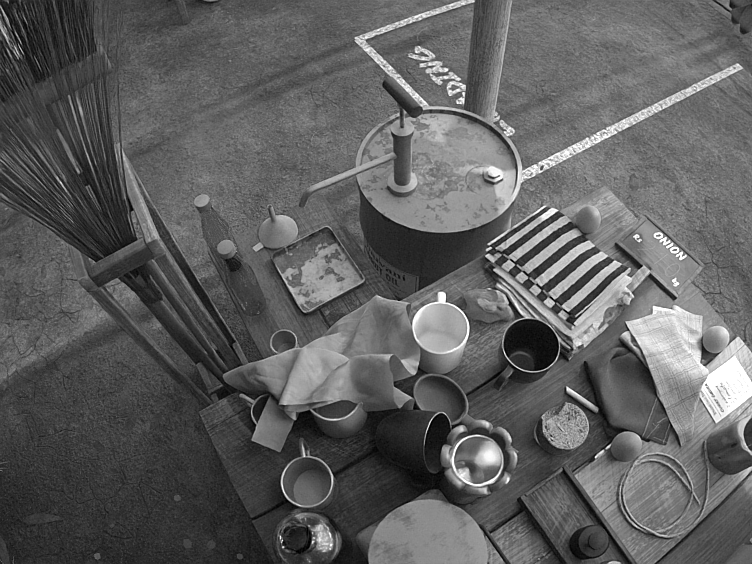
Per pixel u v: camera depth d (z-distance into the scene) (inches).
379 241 47.15
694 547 27.56
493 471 27.01
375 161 40.45
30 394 66.52
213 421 32.58
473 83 51.05
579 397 32.38
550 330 31.54
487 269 37.24
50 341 70.55
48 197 28.60
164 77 97.35
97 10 112.88
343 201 80.96
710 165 83.76
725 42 101.18
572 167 83.45
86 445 63.20
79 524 58.02
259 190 82.48
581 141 86.21
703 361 33.51
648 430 30.40
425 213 43.33
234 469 31.10
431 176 45.17
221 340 47.03
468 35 100.41
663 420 31.58
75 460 62.15
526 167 83.52
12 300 74.00
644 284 36.55
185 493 60.51
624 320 35.24
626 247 37.59
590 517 28.64
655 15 105.74
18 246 79.01
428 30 101.35
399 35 100.66
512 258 36.76
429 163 45.88
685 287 35.91
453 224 42.76
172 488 60.78
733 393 32.18
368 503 30.05
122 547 56.90
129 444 63.42
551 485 29.72
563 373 33.59
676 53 98.93
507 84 93.13
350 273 47.38
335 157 85.28
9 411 65.18
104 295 34.52
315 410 31.99
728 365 33.18
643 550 27.81
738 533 27.65
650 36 101.53
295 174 83.81
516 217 78.79
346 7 106.10
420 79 94.00
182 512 59.35
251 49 100.09
